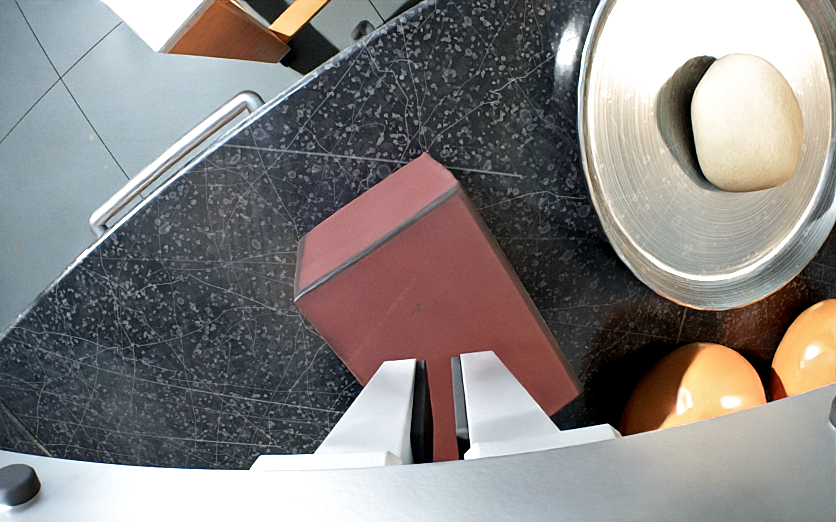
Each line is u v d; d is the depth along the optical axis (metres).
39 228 0.945
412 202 0.145
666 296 0.197
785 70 0.189
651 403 0.197
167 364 0.190
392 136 0.178
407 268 0.138
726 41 0.181
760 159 0.174
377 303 0.139
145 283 0.179
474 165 0.185
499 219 0.192
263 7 0.897
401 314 0.141
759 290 0.209
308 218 0.182
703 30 0.179
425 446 0.087
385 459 0.060
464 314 0.144
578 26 0.174
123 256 0.175
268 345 0.194
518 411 0.079
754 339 0.234
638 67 0.180
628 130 0.187
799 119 0.174
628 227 0.199
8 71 0.831
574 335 0.213
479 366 0.104
